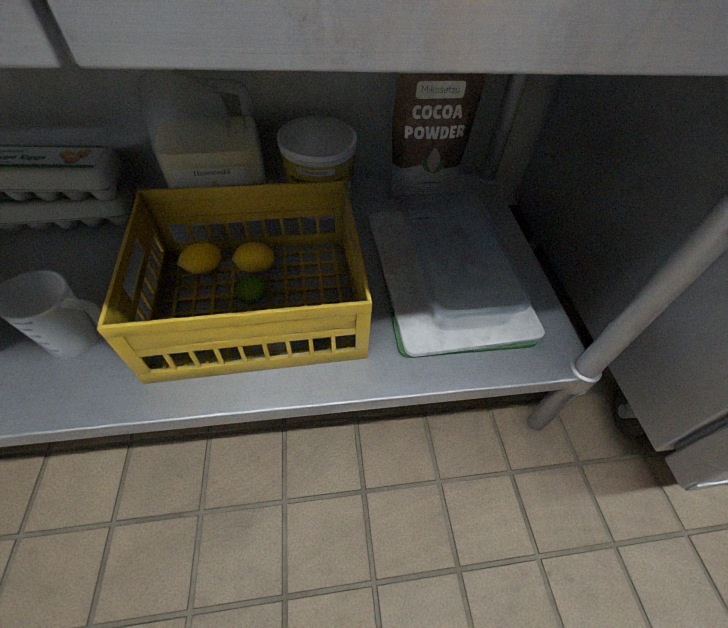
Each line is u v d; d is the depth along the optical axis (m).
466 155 1.057
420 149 0.861
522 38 0.231
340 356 0.668
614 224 0.781
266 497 0.767
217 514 0.744
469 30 0.224
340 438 0.846
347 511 0.761
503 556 0.732
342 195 0.763
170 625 0.643
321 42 0.219
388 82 0.885
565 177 0.921
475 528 0.757
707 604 0.707
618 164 0.760
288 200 0.753
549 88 0.945
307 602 0.672
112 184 0.764
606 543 0.758
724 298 0.578
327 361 0.673
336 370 0.670
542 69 0.246
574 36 0.234
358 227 0.894
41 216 0.787
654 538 0.769
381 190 0.983
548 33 0.231
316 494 0.776
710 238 0.447
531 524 0.768
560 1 0.219
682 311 0.647
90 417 0.596
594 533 0.765
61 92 0.815
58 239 0.813
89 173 0.732
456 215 0.907
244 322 0.554
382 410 0.890
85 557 0.691
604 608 0.694
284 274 0.786
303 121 0.849
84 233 0.828
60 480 0.762
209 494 0.764
